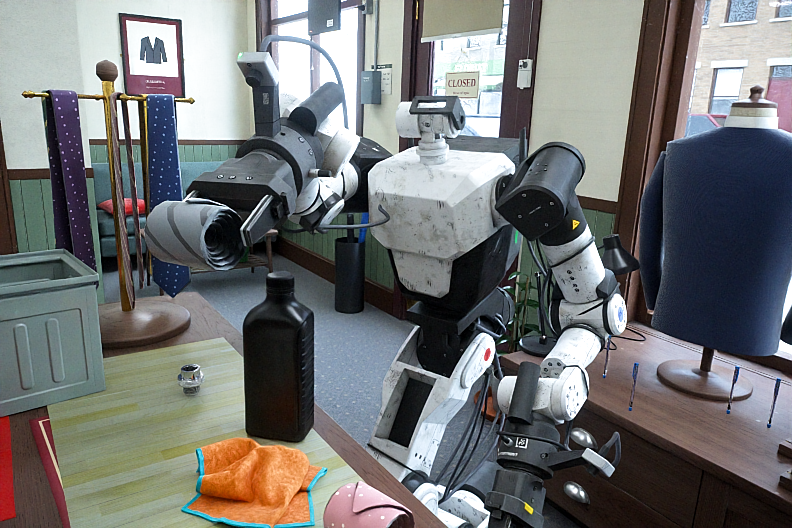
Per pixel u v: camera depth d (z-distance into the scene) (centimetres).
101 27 486.3
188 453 81.4
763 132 164.9
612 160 241.3
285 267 501.5
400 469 117.2
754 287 169.7
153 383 101.2
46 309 89.6
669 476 159.3
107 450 81.4
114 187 117.8
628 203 235.9
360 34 386.8
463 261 112.1
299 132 71.0
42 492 72.4
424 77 340.0
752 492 139.7
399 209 112.5
